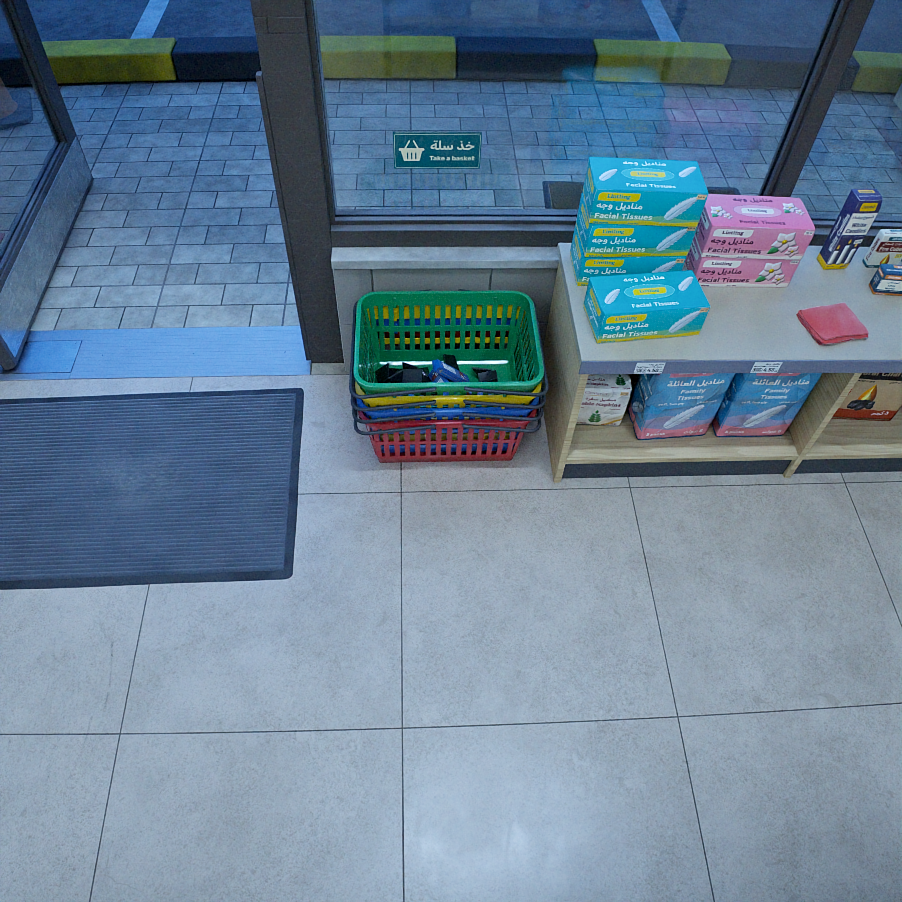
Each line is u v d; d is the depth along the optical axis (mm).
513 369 1959
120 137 2849
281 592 1749
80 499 1872
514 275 1886
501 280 1897
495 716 1596
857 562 1843
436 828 1460
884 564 1841
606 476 1966
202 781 1496
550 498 1928
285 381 2133
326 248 1841
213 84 3100
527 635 1707
